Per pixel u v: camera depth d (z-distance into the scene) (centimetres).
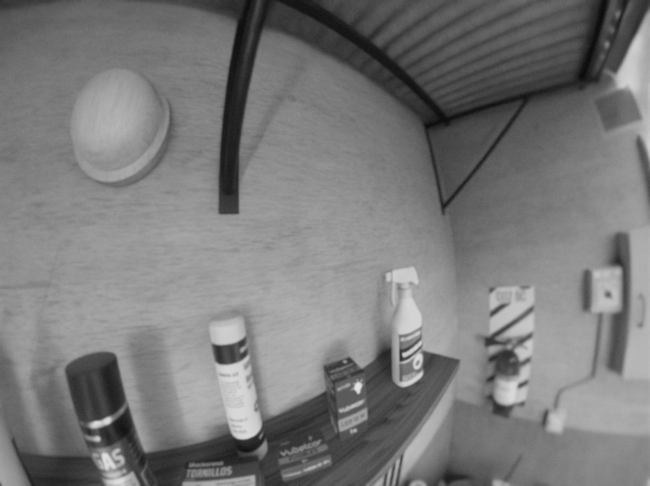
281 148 40.4
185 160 28.4
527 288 58.1
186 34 29.1
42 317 9.5
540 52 31.0
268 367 31.5
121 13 18.9
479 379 73.0
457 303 91.0
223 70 34.2
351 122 56.0
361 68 64.7
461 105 76.0
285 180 39.9
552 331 44.8
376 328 49.3
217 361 20.8
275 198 38.0
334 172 48.4
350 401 24.7
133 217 22.2
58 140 13.3
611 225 25.0
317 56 52.6
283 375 32.8
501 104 57.9
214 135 32.1
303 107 45.8
